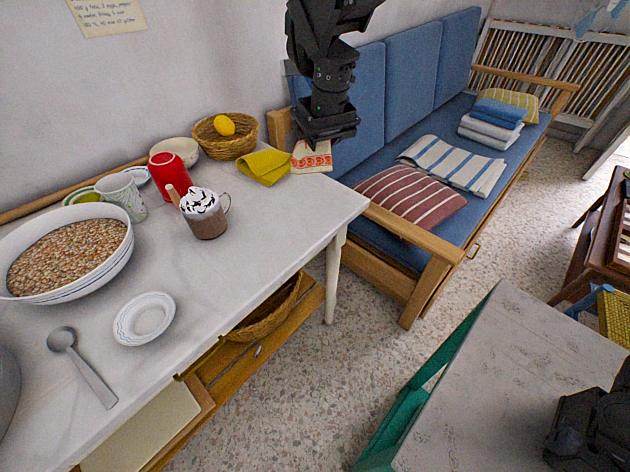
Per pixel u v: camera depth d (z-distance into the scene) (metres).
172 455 0.803
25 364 0.462
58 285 0.501
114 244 0.568
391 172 1.273
